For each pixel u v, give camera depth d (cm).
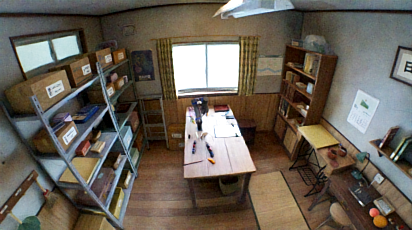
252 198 196.9
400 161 85.5
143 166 250.4
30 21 83.3
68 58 145.3
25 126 84.9
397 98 94.5
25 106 72.9
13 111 74.9
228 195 204.2
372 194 108.3
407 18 74.1
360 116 138.9
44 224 83.8
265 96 286.7
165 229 160.7
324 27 178.3
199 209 186.3
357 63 136.7
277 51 247.1
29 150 85.1
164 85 254.9
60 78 93.9
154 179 227.9
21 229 62.1
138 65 237.6
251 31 228.6
